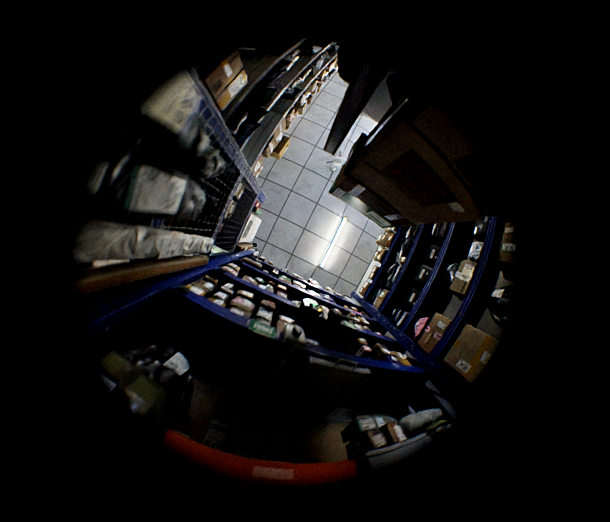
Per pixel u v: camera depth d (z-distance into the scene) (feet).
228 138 1.705
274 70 1.717
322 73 3.334
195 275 1.992
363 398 2.224
